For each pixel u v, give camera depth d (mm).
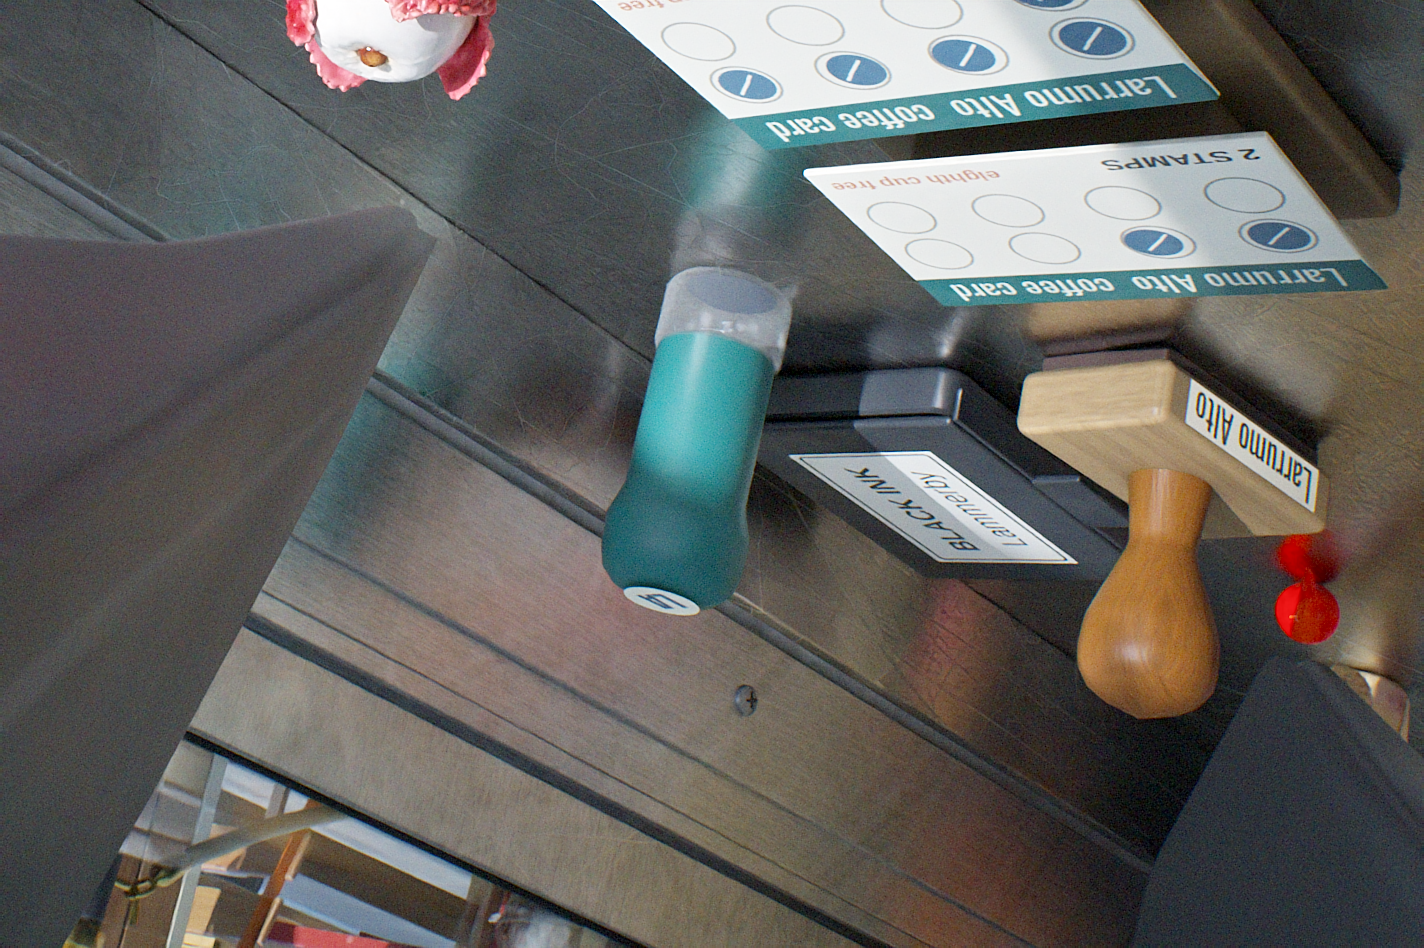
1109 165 406
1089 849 739
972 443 555
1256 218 408
